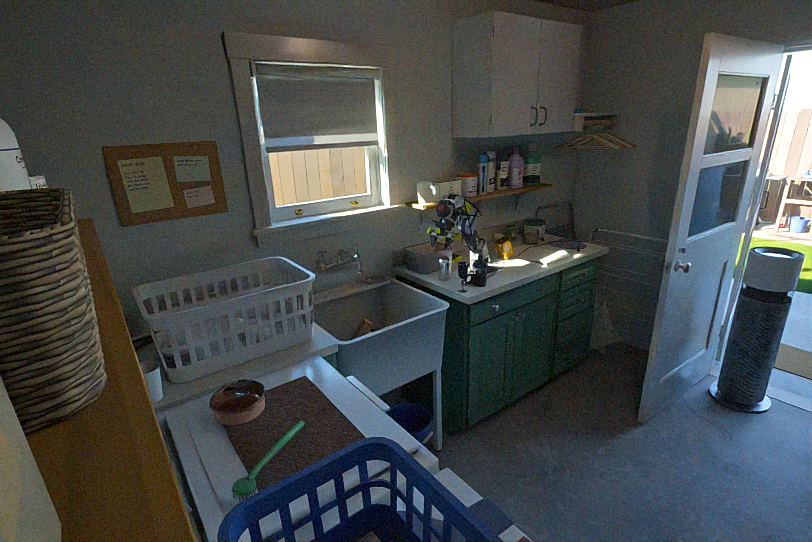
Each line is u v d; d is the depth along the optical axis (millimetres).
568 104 2663
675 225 2119
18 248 267
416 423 2397
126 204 1659
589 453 2316
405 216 2507
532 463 2263
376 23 2103
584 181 3373
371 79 2183
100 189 1609
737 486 2079
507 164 2725
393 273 2559
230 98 1797
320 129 2080
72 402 318
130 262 1727
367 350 1824
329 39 1985
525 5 2661
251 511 733
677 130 2781
